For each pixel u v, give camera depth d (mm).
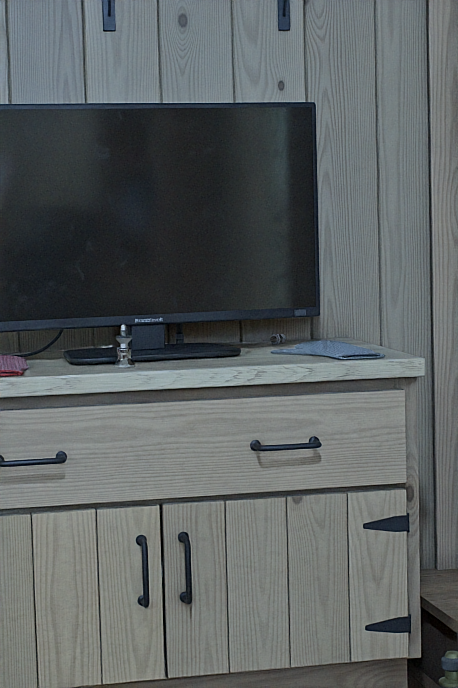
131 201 2600
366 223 2911
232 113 2642
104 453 2425
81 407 2412
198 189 2634
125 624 2454
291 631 2511
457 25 2901
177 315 2640
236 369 2447
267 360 2535
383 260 2924
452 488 2972
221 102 2836
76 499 2421
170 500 2473
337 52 2873
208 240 2646
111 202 2589
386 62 2894
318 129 2877
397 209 2921
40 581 2420
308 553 2507
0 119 2522
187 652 2478
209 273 2651
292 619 2510
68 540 2424
